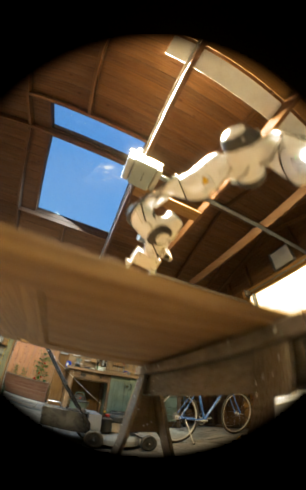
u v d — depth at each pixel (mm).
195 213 2201
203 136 2293
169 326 424
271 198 2983
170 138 2418
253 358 390
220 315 334
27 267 253
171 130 2309
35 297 332
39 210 3263
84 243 3663
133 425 744
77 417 1515
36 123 2497
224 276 4426
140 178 1715
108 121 2294
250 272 3990
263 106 1423
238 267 4262
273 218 2221
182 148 2523
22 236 241
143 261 784
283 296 1499
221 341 504
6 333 642
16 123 2462
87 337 561
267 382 302
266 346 353
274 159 462
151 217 639
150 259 782
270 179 2543
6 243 225
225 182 1911
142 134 2441
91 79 1863
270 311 378
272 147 465
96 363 3759
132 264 4027
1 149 2626
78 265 254
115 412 1751
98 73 1751
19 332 588
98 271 262
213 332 412
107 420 1593
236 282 4282
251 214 3473
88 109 2133
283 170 440
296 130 1522
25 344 5584
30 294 324
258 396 300
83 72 1790
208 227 3684
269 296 1629
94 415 1564
